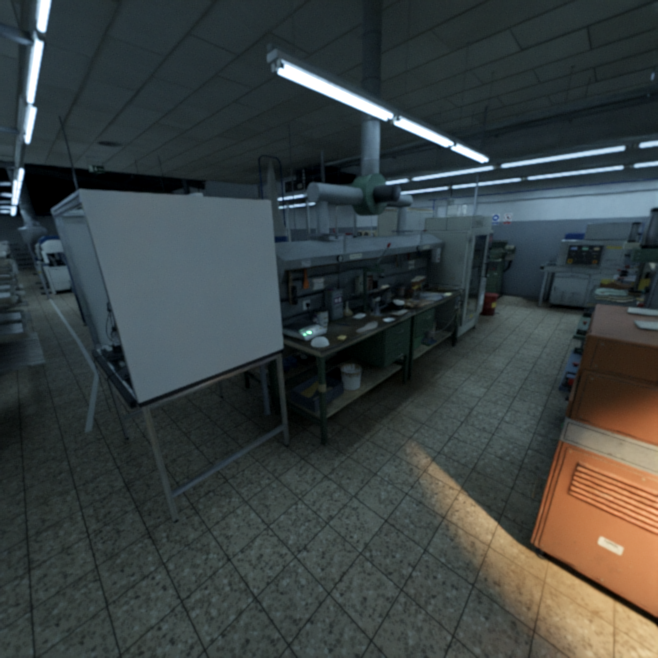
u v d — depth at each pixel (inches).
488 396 117.02
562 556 55.96
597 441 47.57
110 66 139.94
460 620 50.81
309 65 71.92
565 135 226.12
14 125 208.87
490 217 169.53
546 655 46.40
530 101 194.09
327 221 103.09
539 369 137.48
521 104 198.58
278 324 79.12
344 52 134.37
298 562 60.44
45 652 48.40
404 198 134.70
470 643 47.98
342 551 62.26
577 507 52.01
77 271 80.16
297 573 58.50
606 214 221.72
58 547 64.75
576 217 233.70
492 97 185.66
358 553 61.78
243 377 138.22
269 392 124.66
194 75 149.94
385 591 55.18
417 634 49.22
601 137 213.46
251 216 66.91
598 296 126.00
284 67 67.45
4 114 189.78
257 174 412.47
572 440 49.97
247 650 47.93
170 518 70.61
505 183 260.12
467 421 102.44
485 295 216.89
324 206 100.72
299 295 100.68
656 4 110.37
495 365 142.67
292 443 94.34
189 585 57.04
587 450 48.93
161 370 59.29
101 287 85.98
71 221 78.39
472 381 128.65
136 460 89.15
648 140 140.14
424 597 54.11
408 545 63.05
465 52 137.25
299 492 76.60
